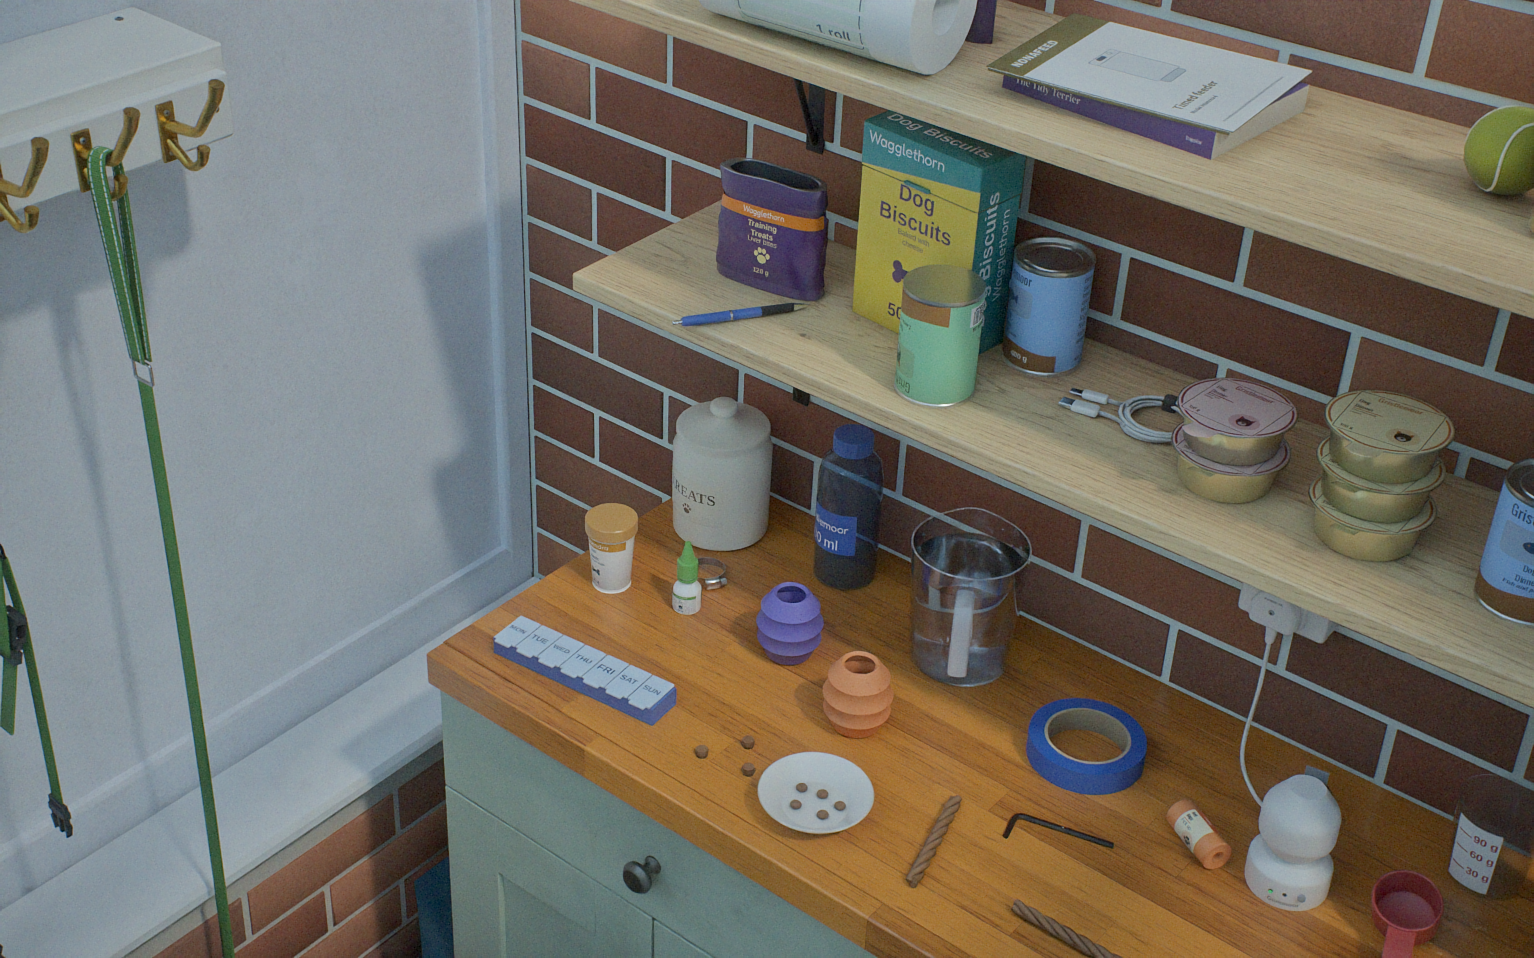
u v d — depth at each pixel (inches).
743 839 73.31
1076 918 70.60
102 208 68.96
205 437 85.86
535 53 90.07
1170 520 66.69
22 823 86.14
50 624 83.18
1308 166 61.72
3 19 71.61
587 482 100.32
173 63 71.48
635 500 98.47
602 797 78.90
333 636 96.98
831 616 84.61
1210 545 65.56
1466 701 72.85
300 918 94.69
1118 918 70.68
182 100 71.51
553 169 92.79
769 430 86.77
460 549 102.09
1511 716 71.95
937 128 73.35
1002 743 78.17
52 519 81.23
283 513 91.19
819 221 77.07
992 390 73.42
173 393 83.61
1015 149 63.96
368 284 90.01
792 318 77.57
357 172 87.03
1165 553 78.95
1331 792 71.28
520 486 102.92
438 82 88.85
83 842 88.45
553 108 91.12
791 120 81.99
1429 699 73.79
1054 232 75.95
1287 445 68.14
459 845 87.45
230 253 83.21
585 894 82.54
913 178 73.13
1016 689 80.94
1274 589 64.49
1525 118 58.75
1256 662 78.31
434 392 96.11
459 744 84.13
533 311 97.58
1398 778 76.07
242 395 86.60
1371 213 59.07
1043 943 69.57
